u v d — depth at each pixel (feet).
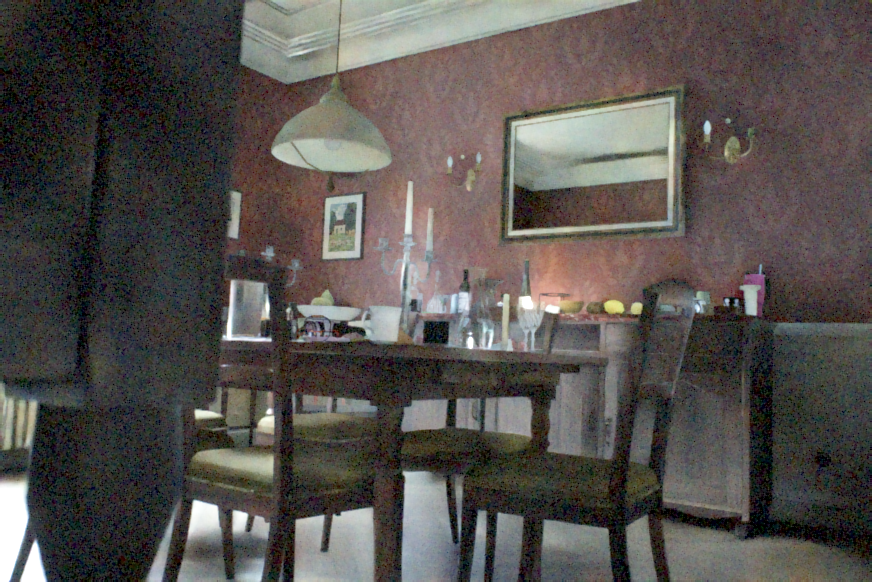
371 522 10.644
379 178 17.623
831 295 12.030
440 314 14.011
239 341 6.550
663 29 14.047
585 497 5.829
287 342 5.478
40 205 0.794
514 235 15.305
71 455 0.849
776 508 12.123
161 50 0.896
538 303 14.964
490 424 13.264
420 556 8.949
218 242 0.964
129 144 0.860
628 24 14.454
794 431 12.142
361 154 9.052
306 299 18.579
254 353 6.806
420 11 16.366
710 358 11.252
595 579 8.323
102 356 0.829
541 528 8.056
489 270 15.681
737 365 11.028
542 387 8.046
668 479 11.450
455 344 9.837
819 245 12.199
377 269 17.390
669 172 13.640
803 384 12.114
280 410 5.452
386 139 17.617
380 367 5.940
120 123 0.851
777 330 12.378
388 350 5.614
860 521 11.451
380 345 5.662
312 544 9.277
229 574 7.710
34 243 0.788
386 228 17.357
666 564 6.634
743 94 13.109
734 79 13.221
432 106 16.944
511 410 13.067
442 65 16.896
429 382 6.285
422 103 17.114
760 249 12.704
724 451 11.033
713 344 11.249
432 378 6.322
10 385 0.905
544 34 15.483
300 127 7.942
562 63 15.181
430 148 16.861
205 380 0.944
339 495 5.866
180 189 0.917
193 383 0.929
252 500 5.650
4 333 0.762
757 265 12.706
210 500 5.952
